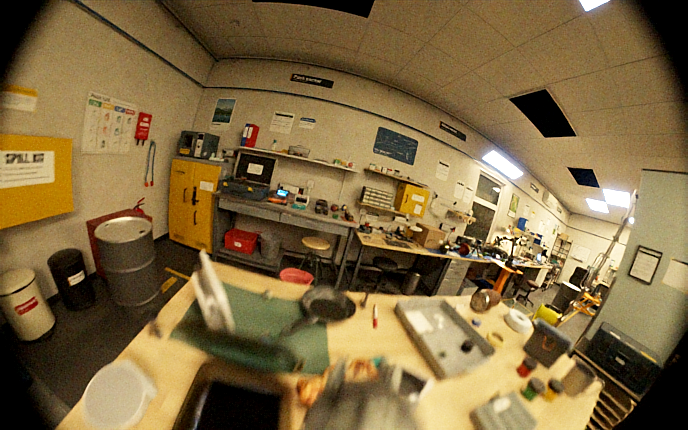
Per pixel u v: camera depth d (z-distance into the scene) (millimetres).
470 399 280
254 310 534
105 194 856
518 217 3155
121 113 806
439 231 2242
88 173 633
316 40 1575
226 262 2086
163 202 1833
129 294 674
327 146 2415
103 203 844
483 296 731
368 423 63
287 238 2627
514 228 2953
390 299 809
